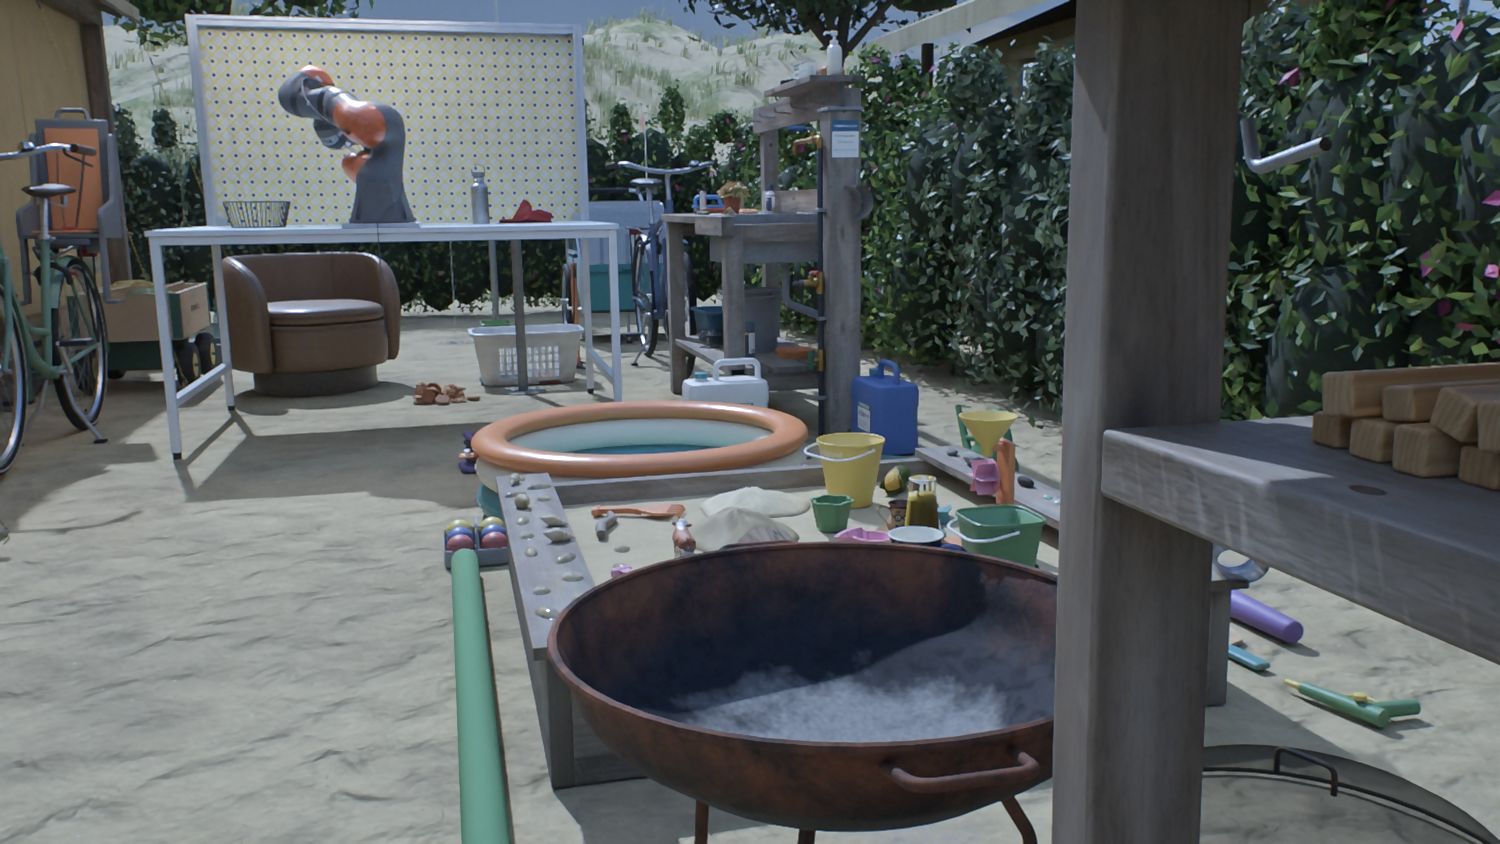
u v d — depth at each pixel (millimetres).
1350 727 2123
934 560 1651
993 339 5157
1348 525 388
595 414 4061
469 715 2048
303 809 1884
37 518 3701
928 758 1078
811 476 3185
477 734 1969
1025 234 5022
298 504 3811
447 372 6786
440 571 3090
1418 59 3207
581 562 2294
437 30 5532
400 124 4630
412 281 9950
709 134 9955
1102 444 533
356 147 5574
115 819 1868
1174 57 510
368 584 2998
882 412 4332
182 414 5531
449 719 2198
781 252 4772
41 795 1946
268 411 5576
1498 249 2806
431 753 2064
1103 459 529
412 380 6499
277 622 2724
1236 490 442
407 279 10109
